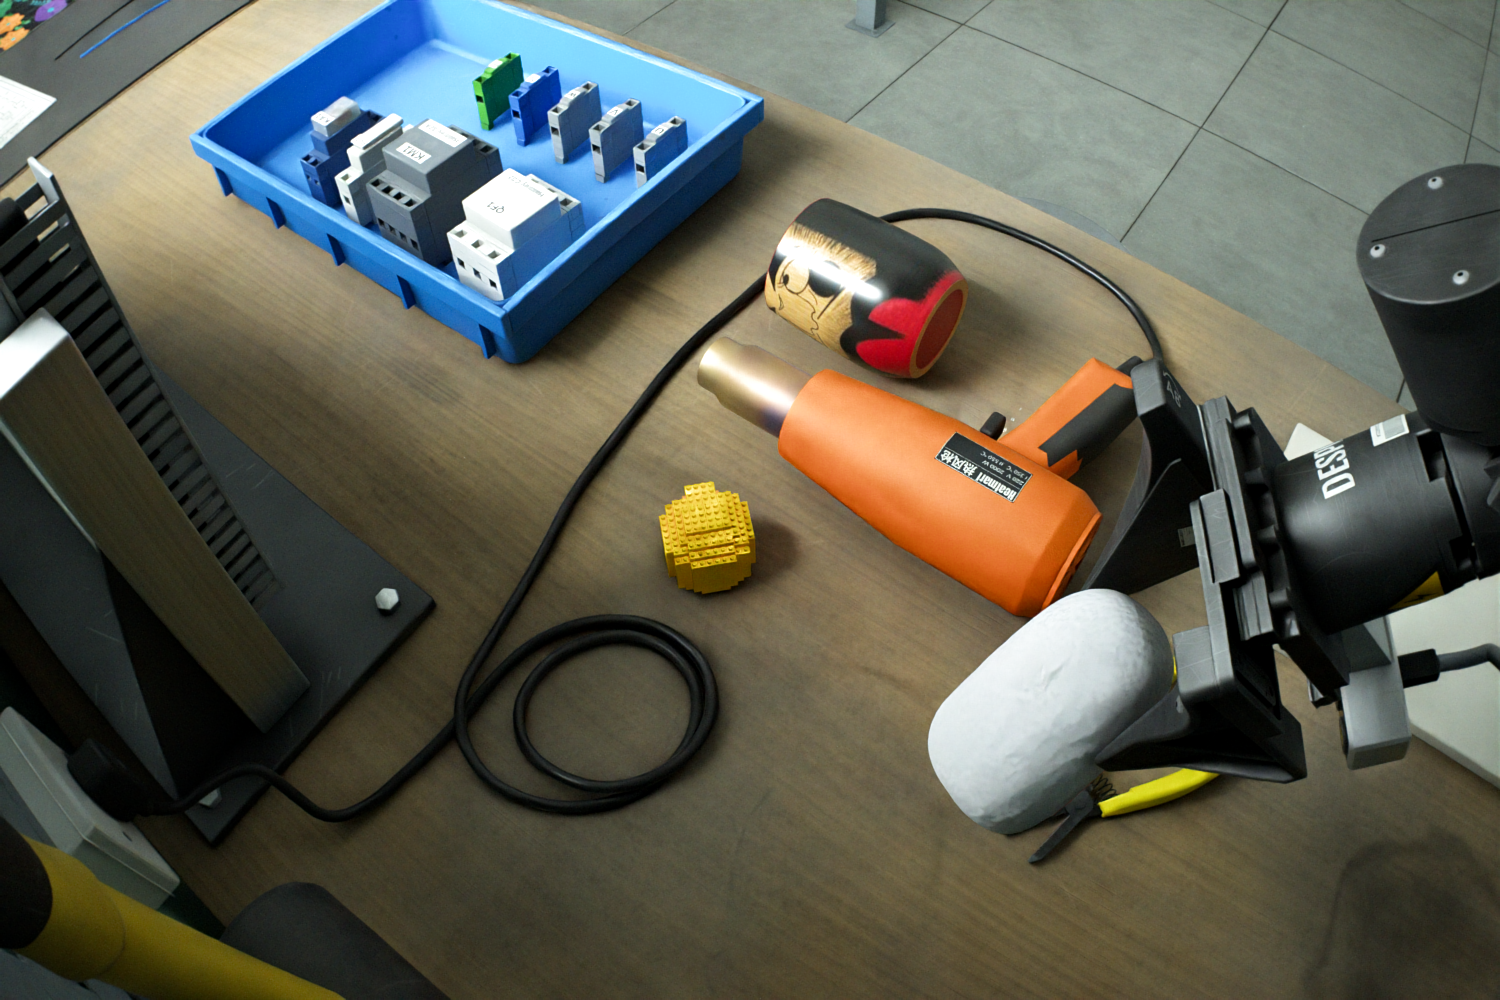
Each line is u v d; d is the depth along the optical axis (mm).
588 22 2412
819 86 2244
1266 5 2539
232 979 212
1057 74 2287
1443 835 547
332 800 577
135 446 415
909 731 602
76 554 655
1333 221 2034
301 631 626
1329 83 2336
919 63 2298
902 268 673
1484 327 225
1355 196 2085
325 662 614
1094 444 652
